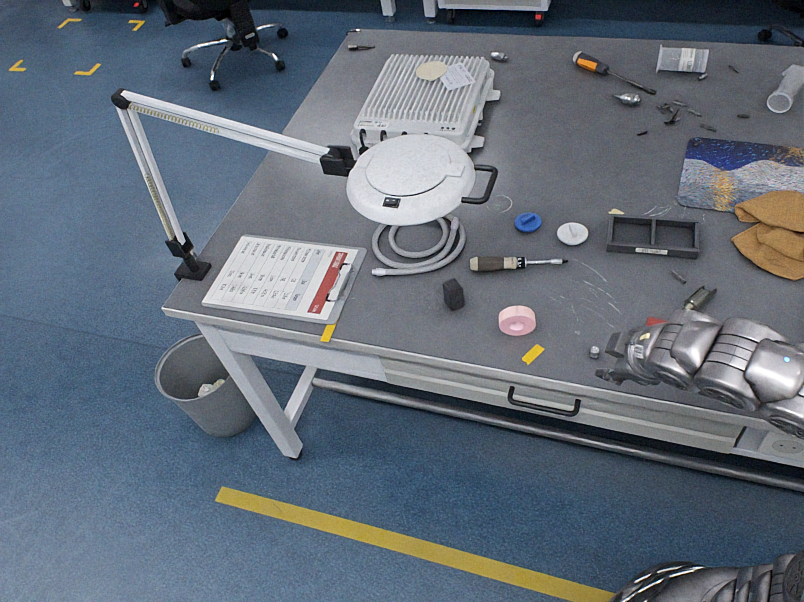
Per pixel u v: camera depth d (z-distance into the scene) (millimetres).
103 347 2554
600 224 1468
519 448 2063
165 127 3458
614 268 1383
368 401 2242
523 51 1943
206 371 2262
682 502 1898
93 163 3337
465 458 2065
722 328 752
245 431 2233
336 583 1880
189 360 2192
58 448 2290
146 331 2578
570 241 1429
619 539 1856
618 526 1878
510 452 2059
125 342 2556
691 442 1292
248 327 1433
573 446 2045
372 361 1462
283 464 2136
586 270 1390
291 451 2072
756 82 1710
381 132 1641
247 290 1477
